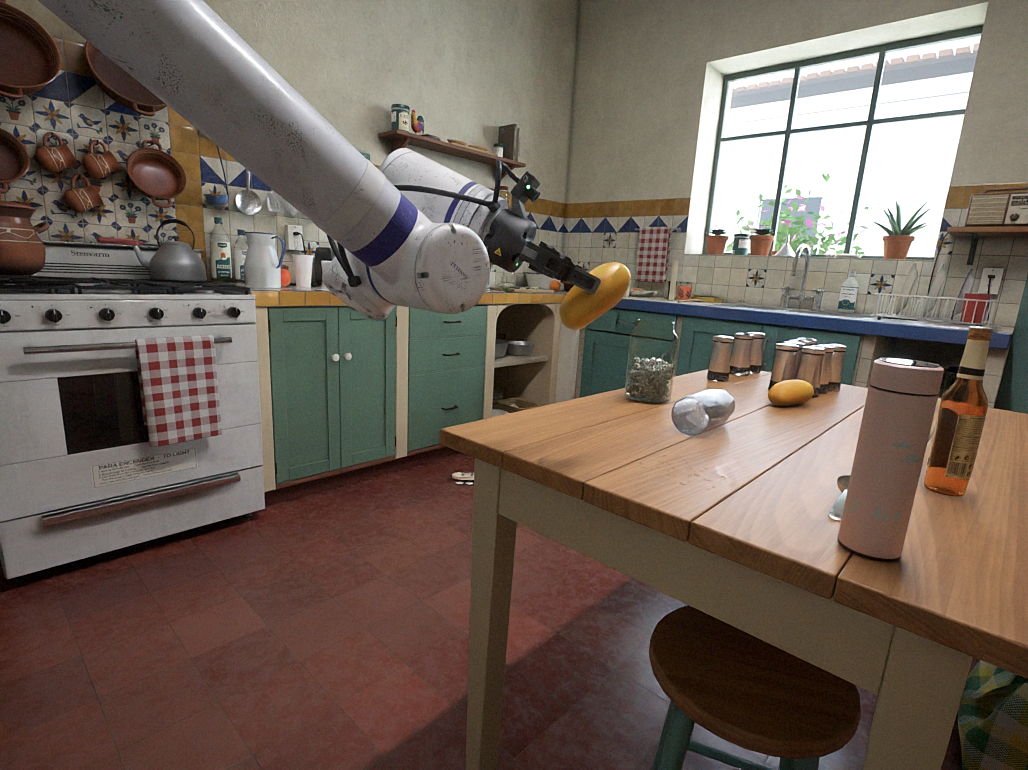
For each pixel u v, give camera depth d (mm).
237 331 1919
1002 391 2487
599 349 3275
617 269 707
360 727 1214
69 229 2003
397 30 2802
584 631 1585
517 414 1024
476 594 968
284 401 2194
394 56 2818
